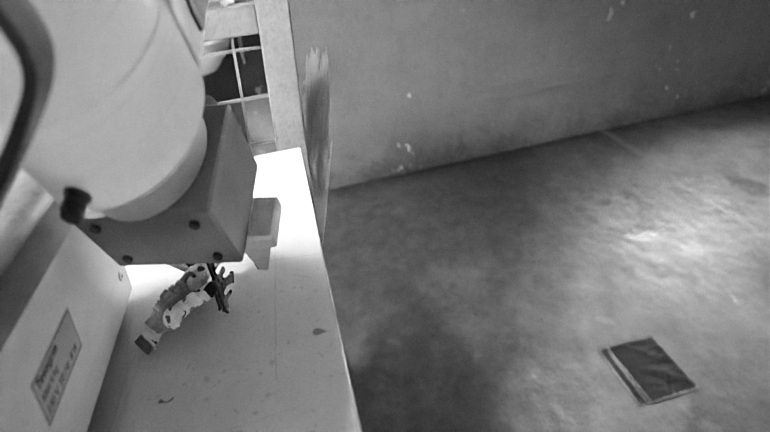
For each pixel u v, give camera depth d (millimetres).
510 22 2508
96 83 175
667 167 2488
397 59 2429
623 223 2121
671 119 2963
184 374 300
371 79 2433
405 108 2539
